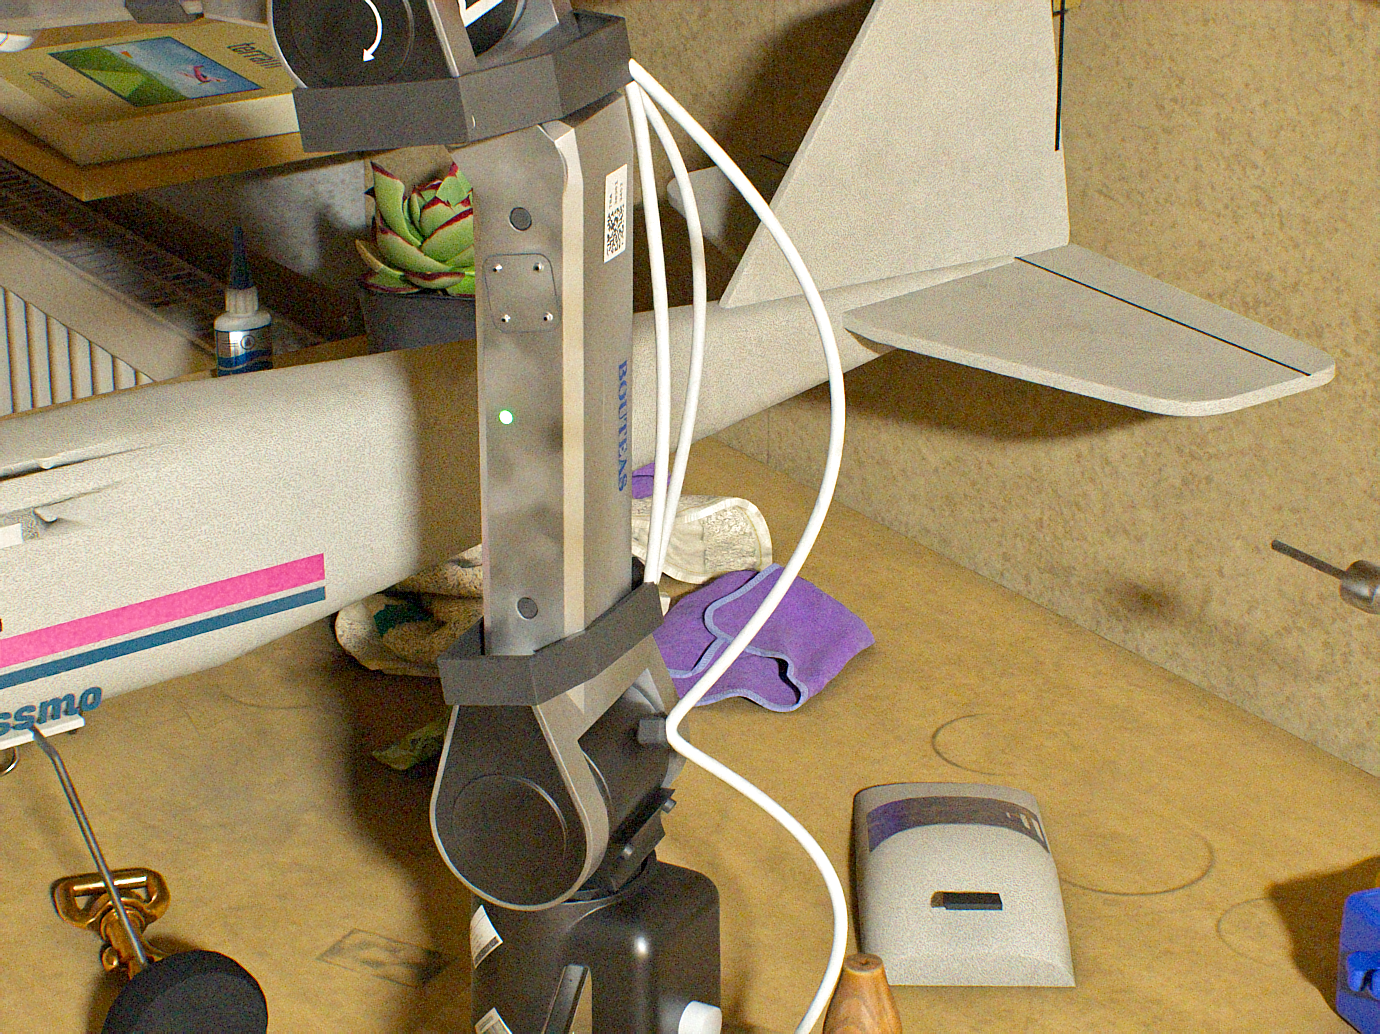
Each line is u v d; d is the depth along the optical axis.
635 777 1.231
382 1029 1.340
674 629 1.648
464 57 1.112
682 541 1.766
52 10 1.184
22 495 1.283
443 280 1.860
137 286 2.311
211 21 2.270
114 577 1.307
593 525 1.186
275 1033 1.337
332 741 1.569
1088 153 1.624
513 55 1.140
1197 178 1.567
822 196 1.501
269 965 1.384
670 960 1.231
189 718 1.590
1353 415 1.518
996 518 1.743
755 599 1.661
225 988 1.266
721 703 1.606
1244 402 1.420
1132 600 1.670
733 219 1.632
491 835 1.208
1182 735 1.577
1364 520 1.527
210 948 1.397
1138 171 1.599
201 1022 1.265
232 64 2.083
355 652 1.642
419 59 1.111
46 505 1.315
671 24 1.883
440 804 1.213
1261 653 1.602
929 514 1.789
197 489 1.320
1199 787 1.530
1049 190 1.578
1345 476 1.531
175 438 1.321
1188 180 1.572
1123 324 1.496
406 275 1.868
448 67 1.108
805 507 1.824
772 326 1.490
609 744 1.223
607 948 1.223
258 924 1.415
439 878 1.451
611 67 1.148
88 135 1.968
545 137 1.125
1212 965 1.387
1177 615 1.645
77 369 2.367
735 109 1.851
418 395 1.384
